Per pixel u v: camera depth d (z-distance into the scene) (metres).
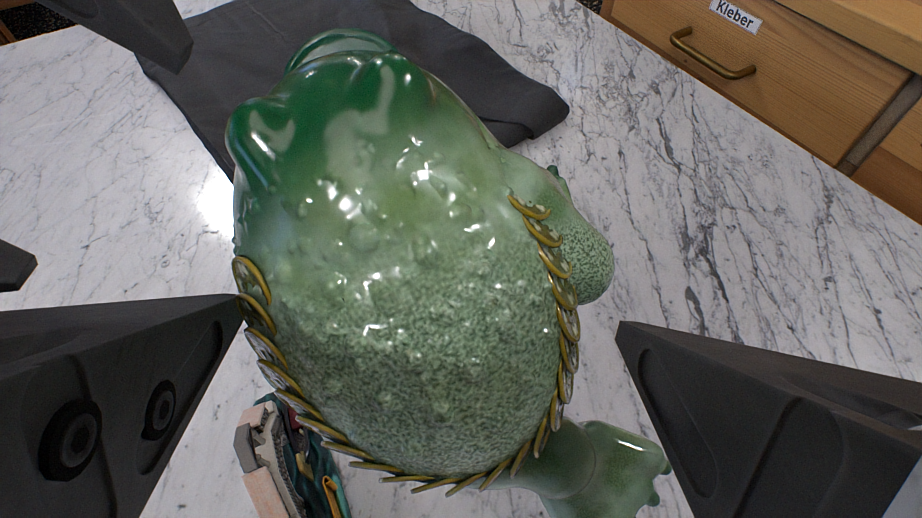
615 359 0.311
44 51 0.529
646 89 0.471
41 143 0.442
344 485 0.271
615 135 0.433
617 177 0.403
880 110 0.489
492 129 0.424
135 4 0.073
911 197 0.495
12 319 0.064
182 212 0.390
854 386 0.065
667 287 0.341
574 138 0.432
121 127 0.453
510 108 0.435
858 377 0.070
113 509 0.061
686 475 0.078
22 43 0.539
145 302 0.084
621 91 0.470
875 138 0.517
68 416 0.051
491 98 0.454
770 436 0.061
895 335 0.317
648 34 0.693
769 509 0.061
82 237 0.377
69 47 0.533
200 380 0.085
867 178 0.523
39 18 2.053
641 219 0.377
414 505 0.264
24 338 0.057
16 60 0.520
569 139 0.431
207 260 0.362
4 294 0.348
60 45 0.536
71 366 0.052
